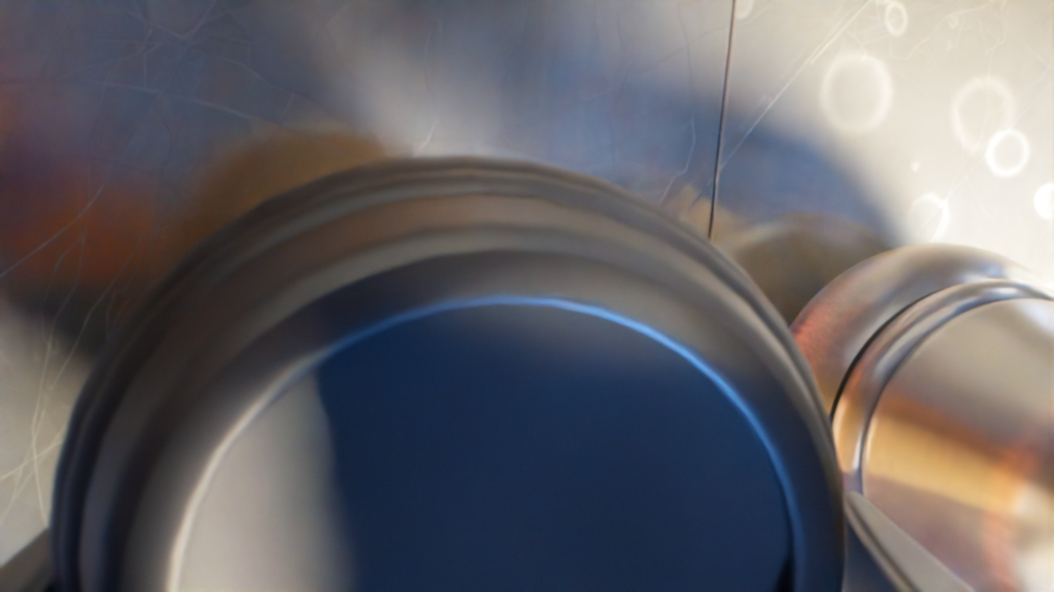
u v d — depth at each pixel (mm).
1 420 174
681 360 102
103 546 87
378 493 95
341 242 90
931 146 216
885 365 175
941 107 214
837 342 183
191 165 173
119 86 166
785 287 214
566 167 193
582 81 190
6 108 162
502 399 97
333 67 176
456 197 96
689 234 108
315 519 93
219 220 177
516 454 99
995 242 227
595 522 103
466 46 182
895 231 219
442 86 183
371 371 92
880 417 172
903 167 215
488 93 185
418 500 96
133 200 172
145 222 173
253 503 91
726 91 199
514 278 92
